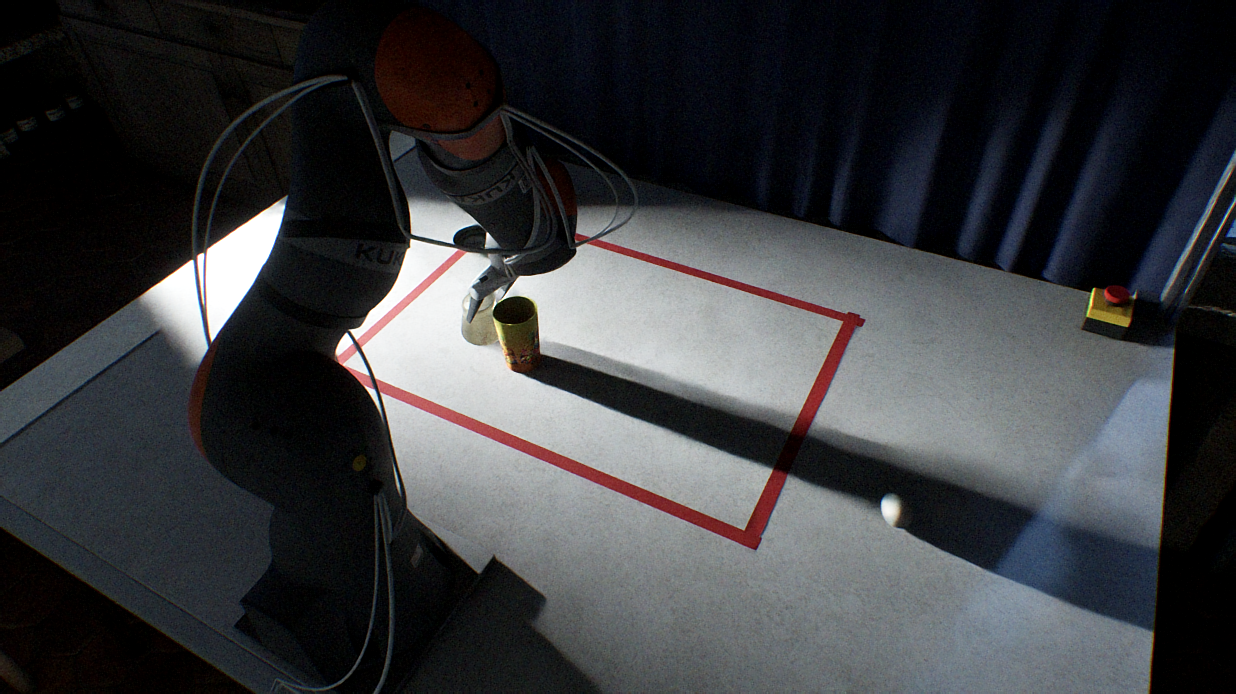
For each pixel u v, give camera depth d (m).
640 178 2.126
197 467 1.387
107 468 1.395
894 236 1.761
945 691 1.051
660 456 1.356
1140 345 1.493
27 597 2.104
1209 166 1.388
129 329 1.665
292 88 0.869
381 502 0.920
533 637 1.132
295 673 1.110
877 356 1.504
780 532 1.237
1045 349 1.497
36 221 3.429
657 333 1.579
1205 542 2.062
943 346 1.515
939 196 1.651
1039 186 1.532
